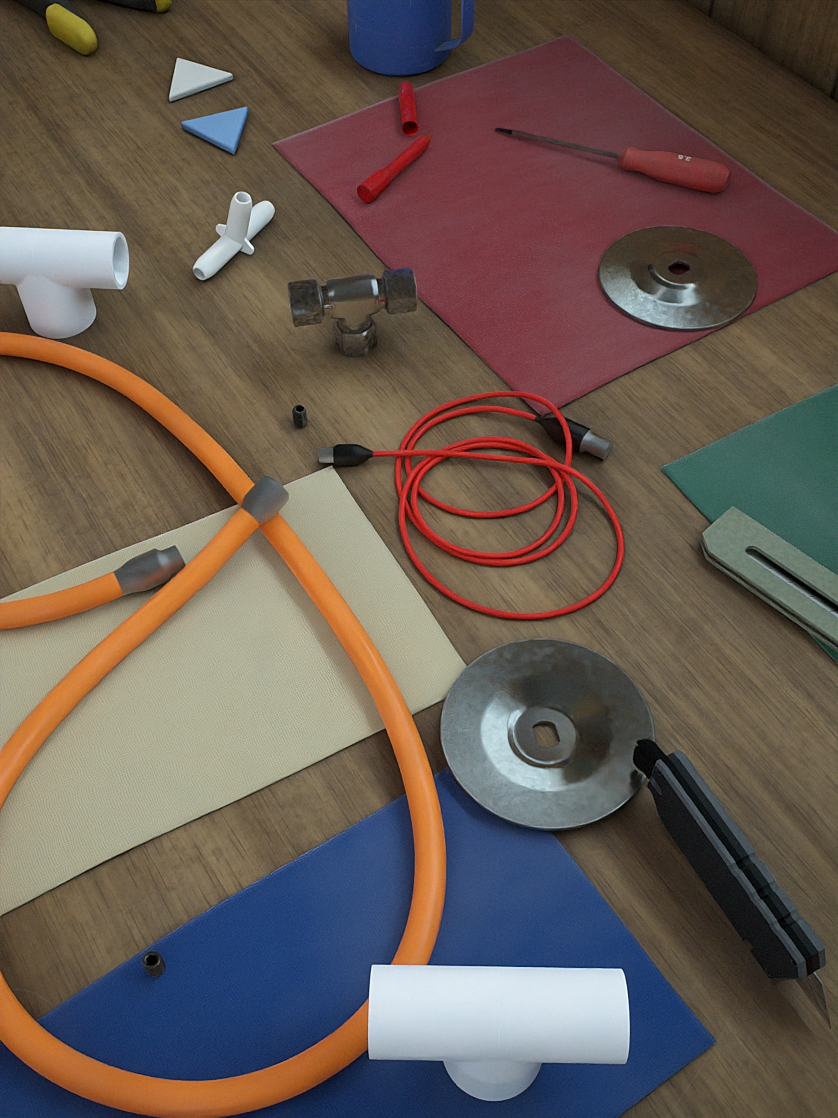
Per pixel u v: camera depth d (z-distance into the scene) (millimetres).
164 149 835
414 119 832
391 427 673
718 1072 465
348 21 884
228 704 565
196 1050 470
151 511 638
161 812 531
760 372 697
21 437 671
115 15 944
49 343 697
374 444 665
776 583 593
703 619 593
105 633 590
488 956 492
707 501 637
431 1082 462
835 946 494
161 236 777
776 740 552
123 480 651
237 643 586
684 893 508
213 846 523
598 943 494
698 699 565
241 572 611
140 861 519
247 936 498
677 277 733
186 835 526
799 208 786
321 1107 458
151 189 807
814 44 883
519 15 939
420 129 845
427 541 624
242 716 561
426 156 826
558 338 715
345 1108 457
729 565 601
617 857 518
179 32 928
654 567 612
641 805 533
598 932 496
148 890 511
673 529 627
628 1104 456
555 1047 418
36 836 525
